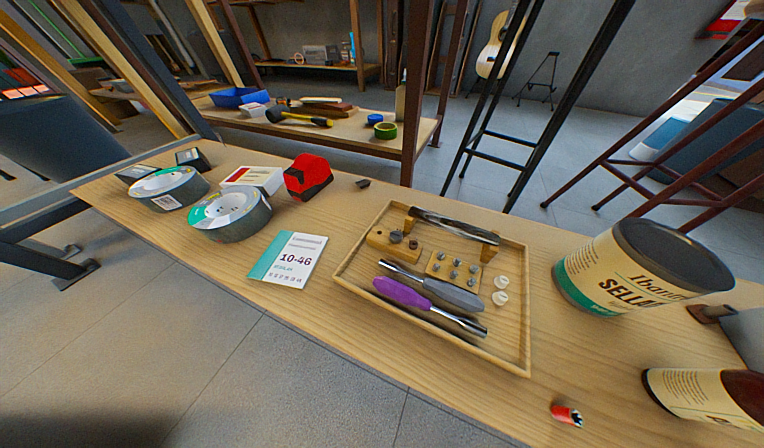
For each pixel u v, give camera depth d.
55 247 0.497
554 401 0.190
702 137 0.700
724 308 0.230
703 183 0.839
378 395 0.327
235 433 0.288
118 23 0.404
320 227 0.356
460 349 0.224
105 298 0.427
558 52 1.492
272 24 2.252
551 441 0.170
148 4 2.215
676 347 0.224
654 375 0.192
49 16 1.357
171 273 0.478
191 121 0.598
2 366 0.328
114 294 0.435
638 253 0.182
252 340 0.380
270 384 0.333
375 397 0.325
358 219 0.372
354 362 0.361
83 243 0.539
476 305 0.232
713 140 0.678
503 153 0.996
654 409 0.185
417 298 0.238
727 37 1.178
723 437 0.169
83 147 0.553
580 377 0.204
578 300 0.253
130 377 0.329
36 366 0.331
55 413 0.289
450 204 0.409
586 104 1.738
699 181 0.781
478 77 1.804
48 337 0.365
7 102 0.510
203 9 0.902
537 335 0.235
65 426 0.280
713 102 0.677
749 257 0.550
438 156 0.949
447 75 0.774
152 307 0.417
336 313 0.250
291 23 2.170
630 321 0.246
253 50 2.602
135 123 1.291
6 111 0.423
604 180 0.842
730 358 0.215
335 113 0.799
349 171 0.835
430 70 1.765
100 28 0.613
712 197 0.403
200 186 0.406
